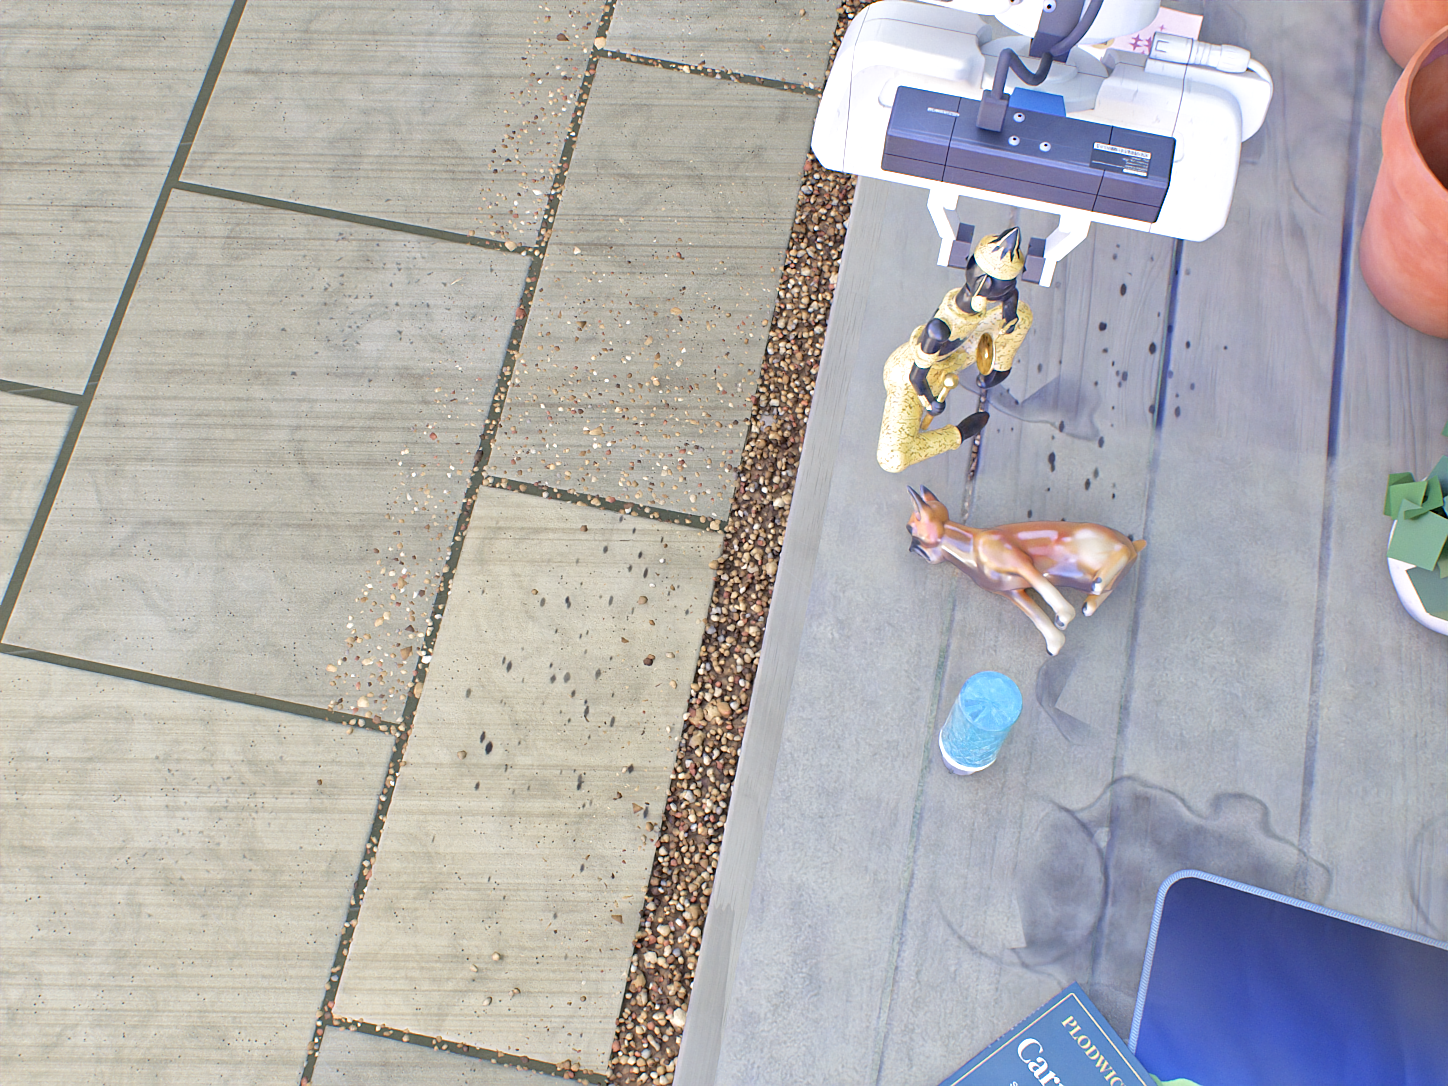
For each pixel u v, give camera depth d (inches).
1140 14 31.05
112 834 73.63
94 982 71.26
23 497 79.60
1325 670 40.23
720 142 87.68
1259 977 37.42
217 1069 70.02
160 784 74.49
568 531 79.33
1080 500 41.79
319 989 71.29
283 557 78.69
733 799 38.85
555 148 87.46
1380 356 43.44
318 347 82.84
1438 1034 37.02
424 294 84.04
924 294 43.93
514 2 90.93
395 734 75.57
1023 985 37.35
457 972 71.65
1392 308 43.61
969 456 42.23
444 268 84.61
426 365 82.55
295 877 73.04
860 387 42.88
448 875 73.18
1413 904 38.15
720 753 75.59
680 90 88.86
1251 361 43.33
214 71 89.01
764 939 37.64
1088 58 33.55
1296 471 42.17
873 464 42.08
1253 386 43.06
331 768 74.87
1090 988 38.05
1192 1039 36.90
